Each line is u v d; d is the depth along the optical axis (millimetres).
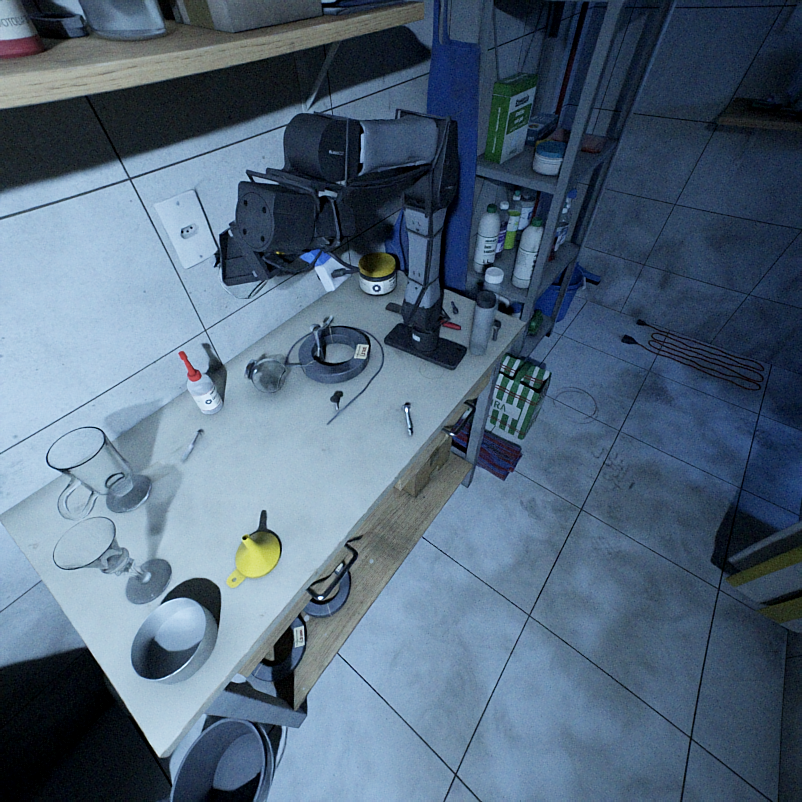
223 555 641
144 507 697
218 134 699
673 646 1235
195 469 745
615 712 1136
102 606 597
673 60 1585
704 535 1452
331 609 1123
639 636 1251
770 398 1860
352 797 1036
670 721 1127
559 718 1127
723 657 1219
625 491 1567
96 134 574
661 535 1453
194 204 708
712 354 2053
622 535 1454
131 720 1146
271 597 599
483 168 1346
